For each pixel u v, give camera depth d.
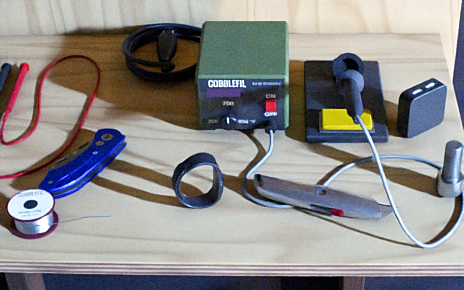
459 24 1.472
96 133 1.160
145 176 1.118
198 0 1.338
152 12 1.352
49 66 1.311
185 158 1.144
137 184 1.107
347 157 1.138
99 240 1.034
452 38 1.362
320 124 1.169
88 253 1.018
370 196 1.081
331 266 0.999
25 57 1.331
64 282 1.857
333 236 1.031
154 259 1.009
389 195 0.986
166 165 1.134
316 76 1.254
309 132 1.159
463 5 1.451
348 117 1.167
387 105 1.220
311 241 1.026
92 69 1.302
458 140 1.159
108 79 1.281
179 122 1.201
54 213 1.067
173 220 1.057
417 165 1.123
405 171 1.115
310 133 1.157
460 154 1.041
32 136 1.185
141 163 1.138
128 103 1.236
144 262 1.006
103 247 1.025
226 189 1.097
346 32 1.362
